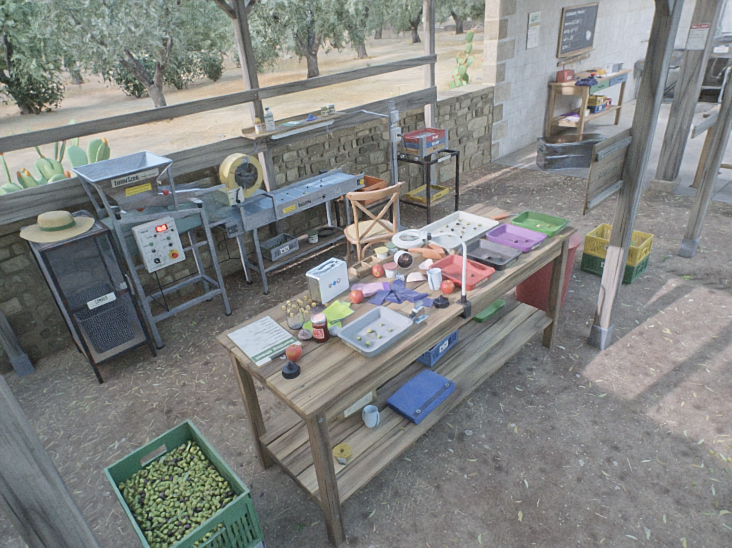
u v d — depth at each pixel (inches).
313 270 89.62
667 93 376.89
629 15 327.94
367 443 91.15
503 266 94.83
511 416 106.26
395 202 148.54
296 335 82.55
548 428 102.49
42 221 114.57
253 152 160.21
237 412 114.67
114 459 105.59
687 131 198.93
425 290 91.57
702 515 83.39
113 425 114.72
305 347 79.15
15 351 131.29
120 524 91.54
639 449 96.07
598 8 294.28
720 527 81.38
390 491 92.48
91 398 123.83
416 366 109.23
